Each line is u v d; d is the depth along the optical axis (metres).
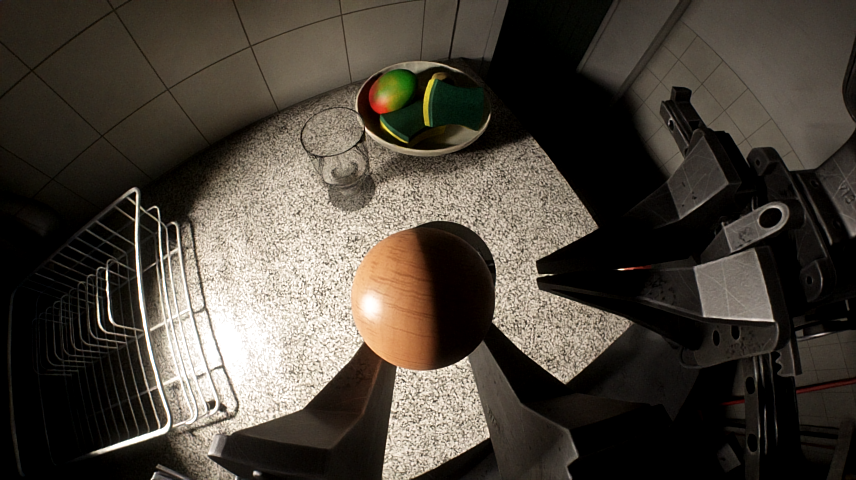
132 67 0.207
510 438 0.069
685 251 0.097
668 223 0.076
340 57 0.427
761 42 0.451
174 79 0.272
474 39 0.531
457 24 0.475
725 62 0.625
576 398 0.059
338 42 0.397
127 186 0.338
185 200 0.374
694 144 0.076
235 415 0.273
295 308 0.339
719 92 0.713
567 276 0.092
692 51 0.732
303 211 0.390
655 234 0.082
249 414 0.277
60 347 0.209
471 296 0.063
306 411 0.057
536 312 0.369
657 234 0.082
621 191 1.491
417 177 0.428
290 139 0.435
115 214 0.344
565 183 0.454
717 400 1.096
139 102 0.254
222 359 0.298
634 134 1.238
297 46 0.363
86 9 0.109
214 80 0.321
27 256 0.214
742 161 0.061
